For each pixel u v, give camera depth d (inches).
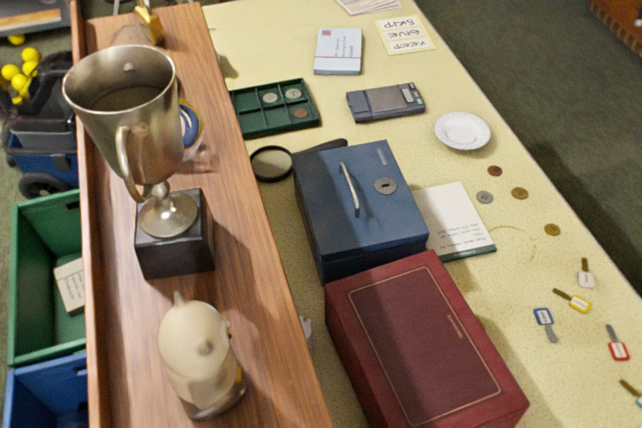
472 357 26.71
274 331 19.24
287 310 19.74
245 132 41.89
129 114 14.68
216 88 27.51
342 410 29.39
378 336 27.48
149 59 16.57
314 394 17.84
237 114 43.37
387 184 34.56
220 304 19.95
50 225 67.30
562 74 92.96
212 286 20.43
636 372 30.36
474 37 100.04
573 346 31.35
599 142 82.92
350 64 46.87
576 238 35.93
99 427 16.20
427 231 32.20
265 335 19.16
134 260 21.23
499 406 25.24
